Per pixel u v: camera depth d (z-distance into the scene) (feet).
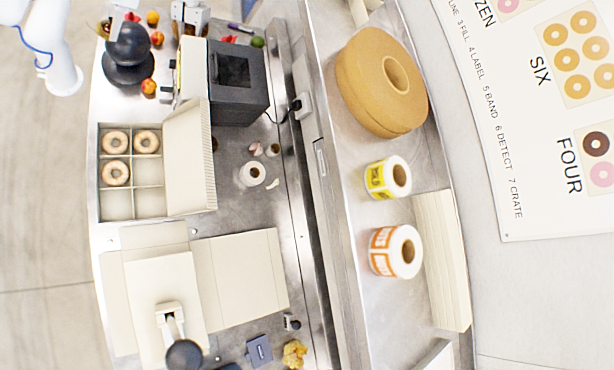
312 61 1.564
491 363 1.576
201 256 2.585
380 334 1.323
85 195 4.258
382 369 1.276
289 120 3.434
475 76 1.686
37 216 3.650
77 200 4.150
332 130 1.449
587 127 1.129
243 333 2.758
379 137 1.679
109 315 1.939
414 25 2.077
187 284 2.007
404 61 1.742
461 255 1.566
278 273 3.039
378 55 1.552
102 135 2.360
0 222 3.217
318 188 3.139
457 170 1.879
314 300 3.150
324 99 1.488
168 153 2.502
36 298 3.321
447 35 1.825
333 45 1.634
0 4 1.075
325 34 1.615
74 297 3.728
